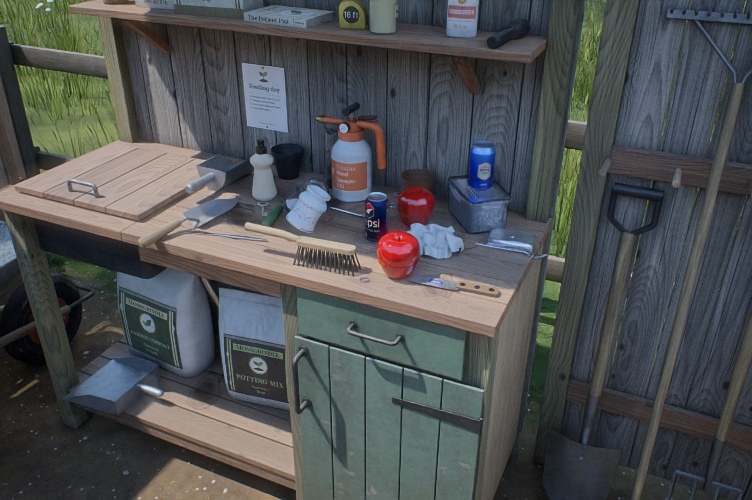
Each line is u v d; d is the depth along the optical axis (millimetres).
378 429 1752
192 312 2292
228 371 2252
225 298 2199
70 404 2382
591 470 2027
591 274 1943
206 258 1726
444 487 1745
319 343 1707
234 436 2175
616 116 1700
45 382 2660
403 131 1978
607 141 1736
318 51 1978
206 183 1992
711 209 1632
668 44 1602
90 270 3401
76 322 2828
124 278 2372
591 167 1783
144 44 2231
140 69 2285
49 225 2050
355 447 1820
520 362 1981
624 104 1702
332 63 1977
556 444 2062
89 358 2791
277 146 2136
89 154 2235
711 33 1556
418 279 1602
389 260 1563
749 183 1618
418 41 1639
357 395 1729
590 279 1951
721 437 1858
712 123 1638
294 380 1723
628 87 1681
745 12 1511
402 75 1903
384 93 1950
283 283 1694
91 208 1916
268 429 2203
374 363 1655
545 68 1693
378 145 1904
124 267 1990
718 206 1716
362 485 1877
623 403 2060
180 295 2260
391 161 2039
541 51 1634
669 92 1647
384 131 2004
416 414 1672
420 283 1602
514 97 1798
